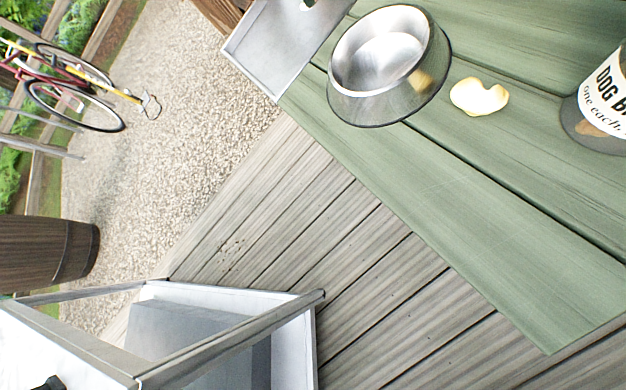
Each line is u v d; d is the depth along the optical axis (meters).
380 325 0.712
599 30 0.239
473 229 0.258
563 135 0.236
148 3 2.861
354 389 0.710
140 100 2.147
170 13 2.354
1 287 1.539
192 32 1.958
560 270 0.216
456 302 0.626
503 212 0.247
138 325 0.987
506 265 0.237
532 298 0.222
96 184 2.395
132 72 2.588
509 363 0.549
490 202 0.255
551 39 0.258
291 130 1.094
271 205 1.056
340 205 0.873
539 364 0.524
